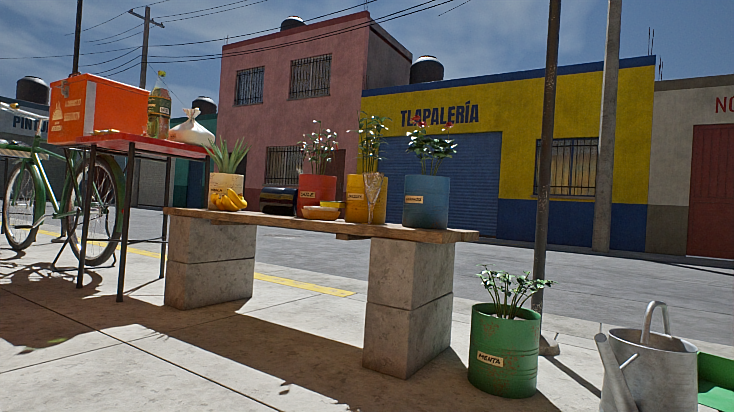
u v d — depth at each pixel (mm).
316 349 1312
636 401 854
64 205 2597
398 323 1131
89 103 2057
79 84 2083
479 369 1090
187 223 1670
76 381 986
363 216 1421
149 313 1590
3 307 1545
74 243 2460
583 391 1120
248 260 1939
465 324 1727
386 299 1159
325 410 924
